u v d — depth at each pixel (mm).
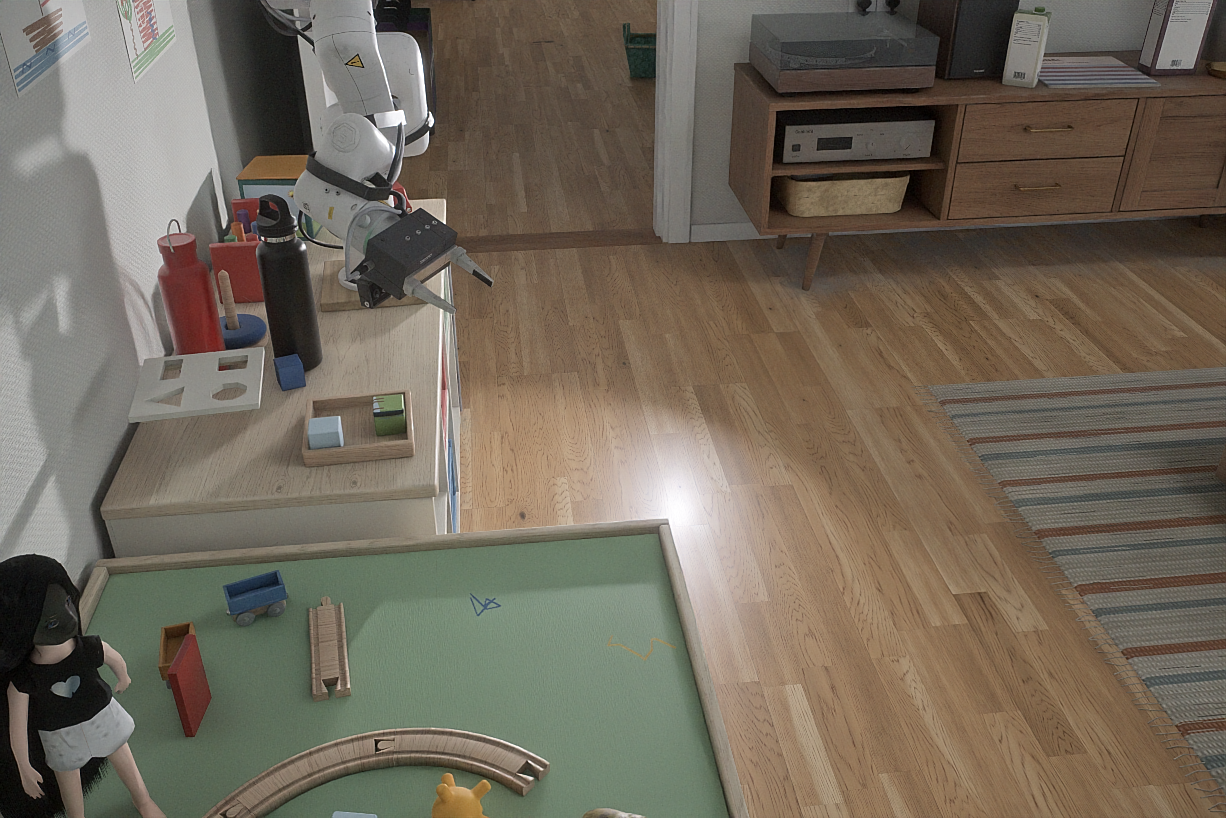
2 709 943
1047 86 3048
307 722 1177
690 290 3282
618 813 1036
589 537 1449
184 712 1140
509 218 3784
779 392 2765
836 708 1859
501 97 5081
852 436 2589
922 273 3384
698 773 1118
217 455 1511
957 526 2291
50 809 1020
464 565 1402
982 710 1855
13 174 1251
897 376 2834
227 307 1747
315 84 2271
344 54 1497
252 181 2100
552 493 2394
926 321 3103
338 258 2090
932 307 3180
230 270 1887
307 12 2197
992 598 2097
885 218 3176
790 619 2048
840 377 2830
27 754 930
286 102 3039
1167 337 3017
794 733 1812
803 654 1969
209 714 1187
